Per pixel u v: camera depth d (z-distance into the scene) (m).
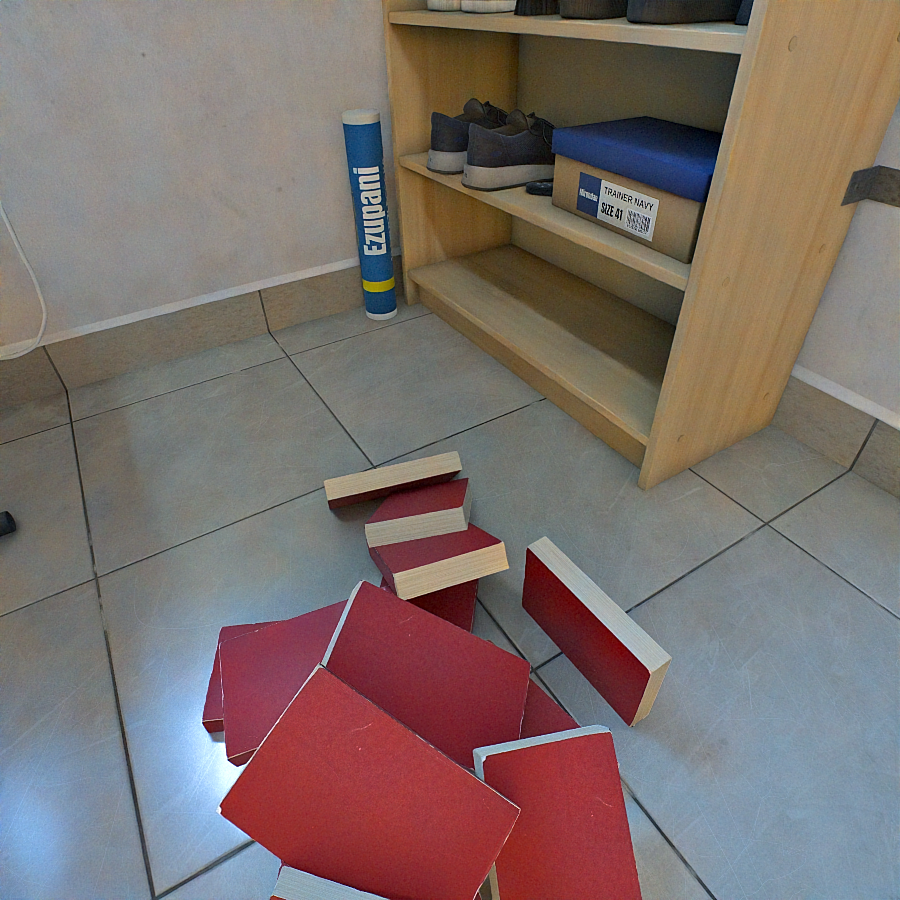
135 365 1.128
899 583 0.700
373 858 0.377
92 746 0.574
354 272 1.267
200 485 0.870
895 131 0.670
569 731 0.473
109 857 0.498
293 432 0.965
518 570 0.733
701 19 0.610
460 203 1.242
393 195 1.228
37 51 0.817
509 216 1.327
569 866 0.422
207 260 1.102
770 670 0.619
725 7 0.612
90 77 0.865
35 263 0.958
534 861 0.419
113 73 0.877
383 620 0.494
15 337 1.000
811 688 0.602
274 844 0.368
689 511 0.804
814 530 0.770
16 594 0.721
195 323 1.146
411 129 1.099
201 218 1.056
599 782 0.444
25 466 0.915
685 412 0.772
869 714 0.578
